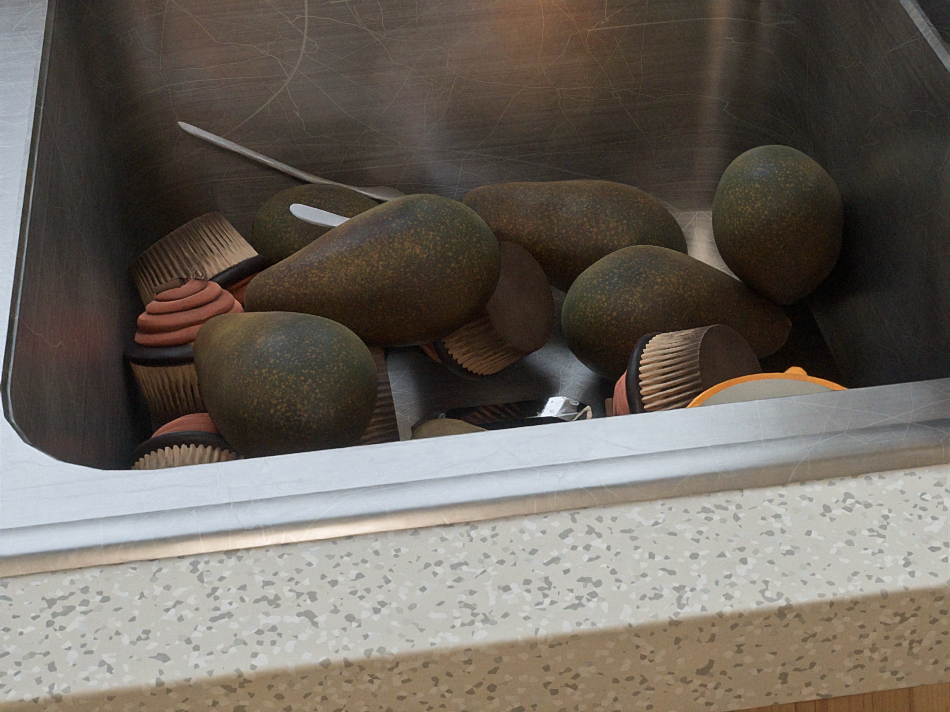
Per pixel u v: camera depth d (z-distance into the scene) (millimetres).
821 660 521
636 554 526
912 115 786
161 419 852
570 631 503
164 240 895
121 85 916
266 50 933
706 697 524
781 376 736
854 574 516
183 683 494
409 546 532
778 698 529
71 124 813
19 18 808
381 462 559
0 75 767
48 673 498
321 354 737
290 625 509
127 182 933
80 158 823
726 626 508
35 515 546
